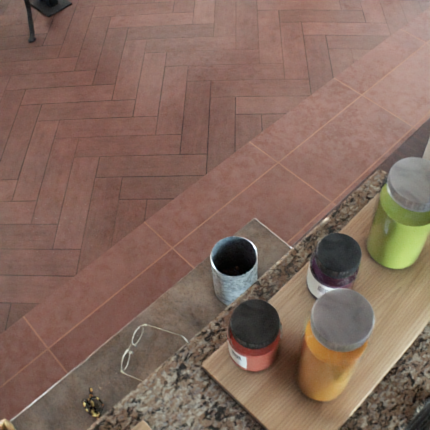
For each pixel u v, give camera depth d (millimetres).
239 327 637
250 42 2876
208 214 2241
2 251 2199
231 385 697
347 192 2262
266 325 637
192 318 1322
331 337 519
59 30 3070
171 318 1326
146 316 1333
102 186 2362
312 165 2357
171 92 2681
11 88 2796
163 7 3125
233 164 2386
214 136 2489
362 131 2456
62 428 1181
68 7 3209
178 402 704
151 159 2433
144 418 693
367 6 3030
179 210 2262
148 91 2696
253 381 698
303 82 2667
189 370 729
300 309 753
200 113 2581
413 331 721
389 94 2589
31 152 2511
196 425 685
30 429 1181
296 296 765
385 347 711
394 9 3005
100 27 3052
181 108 2610
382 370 693
